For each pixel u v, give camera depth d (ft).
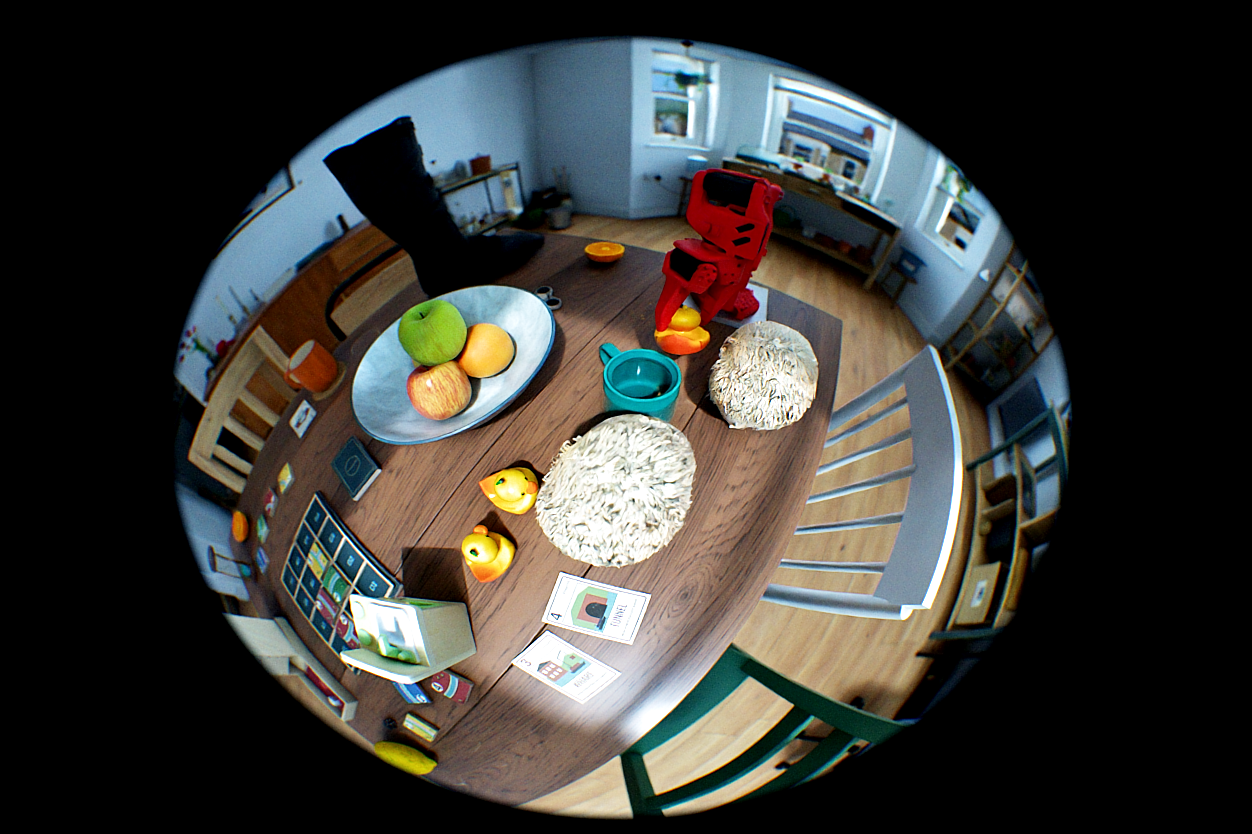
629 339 1.370
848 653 2.170
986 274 2.120
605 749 0.492
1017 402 2.546
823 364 1.324
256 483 0.939
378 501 0.978
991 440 3.644
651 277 1.640
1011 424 2.762
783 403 0.794
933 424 0.760
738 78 2.046
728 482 1.038
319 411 1.203
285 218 1.575
